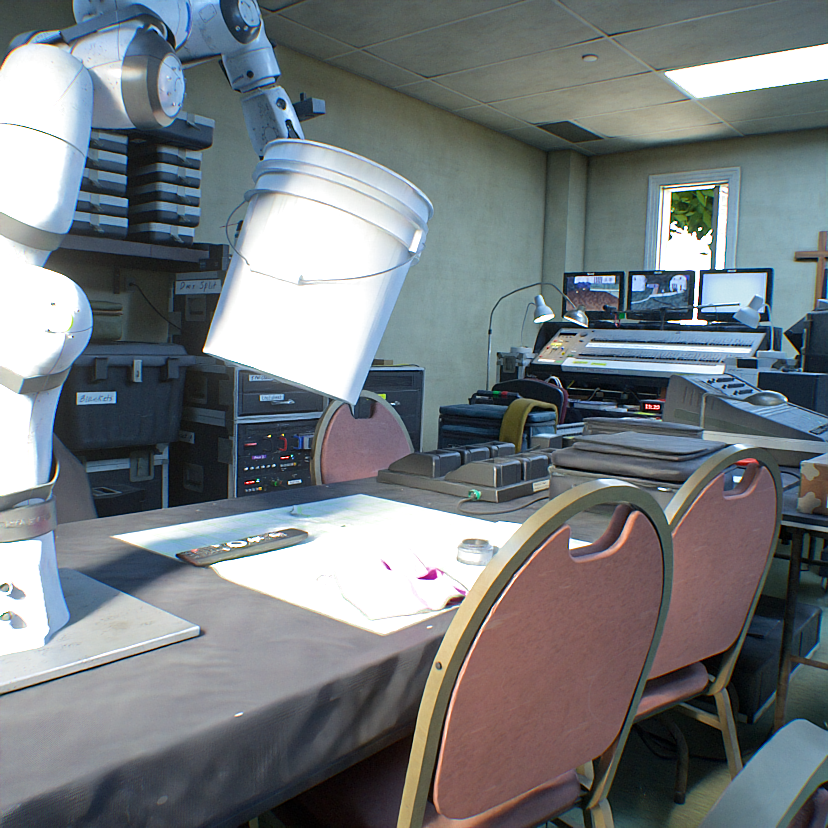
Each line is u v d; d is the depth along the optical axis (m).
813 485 1.657
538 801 1.052
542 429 2.580
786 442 2.337
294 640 0.870
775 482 1.354
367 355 1.269
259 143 1.383
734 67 4.308
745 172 5.703
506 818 1.013
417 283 5.337
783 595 3.481
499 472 1.691
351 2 3.686
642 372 4.369
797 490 1.946
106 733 0.644
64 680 0.740
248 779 0.689
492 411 2.593
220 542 1.268
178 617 0.888
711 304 4.552
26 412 0.781
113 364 2.984
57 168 0.798
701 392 2.543
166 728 0.658
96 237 3.142
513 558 0.796
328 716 0.763
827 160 5.332
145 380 3.131
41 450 0.814
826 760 0.296
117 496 2.878
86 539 1.250
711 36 3.879
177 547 1.226
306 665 0.803
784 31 3.754
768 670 2.331
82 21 0.914
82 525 1.327
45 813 0.544
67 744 0.623
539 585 0.835
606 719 1.033
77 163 0.824
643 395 4.905
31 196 0.781
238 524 1.394
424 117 5.240
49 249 0.839
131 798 0.597
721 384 2.823
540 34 3.985
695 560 1.270
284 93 1.336
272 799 0.714
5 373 0.741
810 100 4.776
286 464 3.479
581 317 4.784
